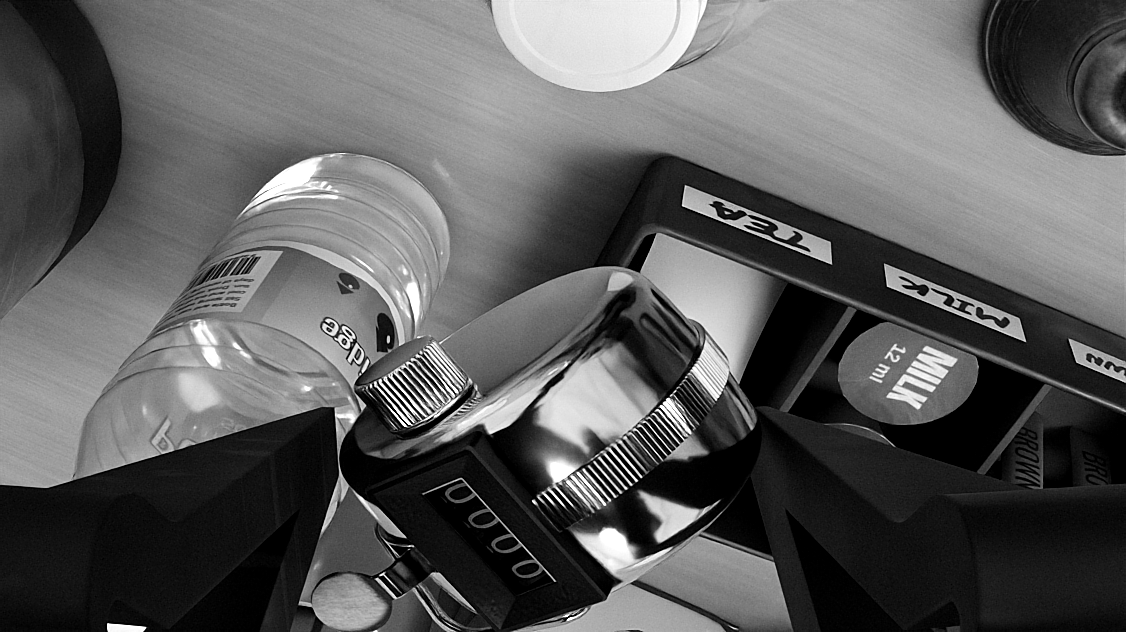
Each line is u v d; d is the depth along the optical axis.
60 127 0.431
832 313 0.436
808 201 0.464
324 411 0.184
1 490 0.119
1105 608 0.112
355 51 0.455
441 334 0.503
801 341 0.455
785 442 0.171
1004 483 0.146
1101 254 0.461
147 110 0.473
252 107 0.468
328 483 0.185
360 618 0.168
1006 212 0.457
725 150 0.458
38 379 0.533
